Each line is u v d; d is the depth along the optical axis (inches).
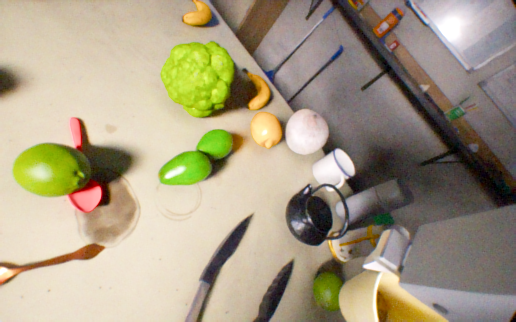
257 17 68.11
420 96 49.45
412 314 8.54
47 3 15.13
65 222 10.07
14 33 12.85
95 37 16.09
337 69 70.36
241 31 69.15
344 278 19.07
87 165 10.09
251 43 78.90
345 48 66.88
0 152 9.95
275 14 72.73
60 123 11.95
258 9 65.12
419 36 56.15
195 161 13.21
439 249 4.51
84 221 10.47
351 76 68.67
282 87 84.27
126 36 17.93
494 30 48.09
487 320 3.60
